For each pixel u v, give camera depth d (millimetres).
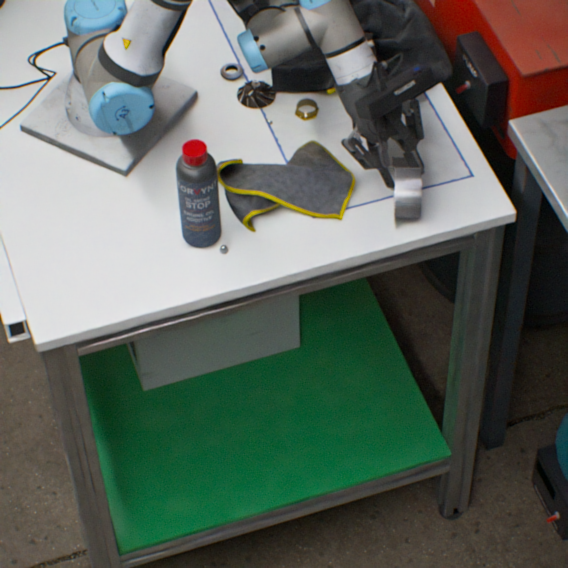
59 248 2341
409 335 3312
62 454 3143
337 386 2948
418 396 2933
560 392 3221
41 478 3110
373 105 2240
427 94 2525
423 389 3229
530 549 3005
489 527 3035
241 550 3011
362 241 2343
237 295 2304
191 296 2285
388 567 2985
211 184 2242
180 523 2776
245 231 2357
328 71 2515
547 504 2928
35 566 2997
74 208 2388
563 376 3245
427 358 3276
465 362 2651
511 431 3166
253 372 2969
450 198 2392
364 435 2883
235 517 2782
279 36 2274
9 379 3254
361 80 2289
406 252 2377
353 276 2378
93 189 2410
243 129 2482
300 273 2315
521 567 2982
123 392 2945
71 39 2342
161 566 2991
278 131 2478
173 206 2388
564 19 2550
